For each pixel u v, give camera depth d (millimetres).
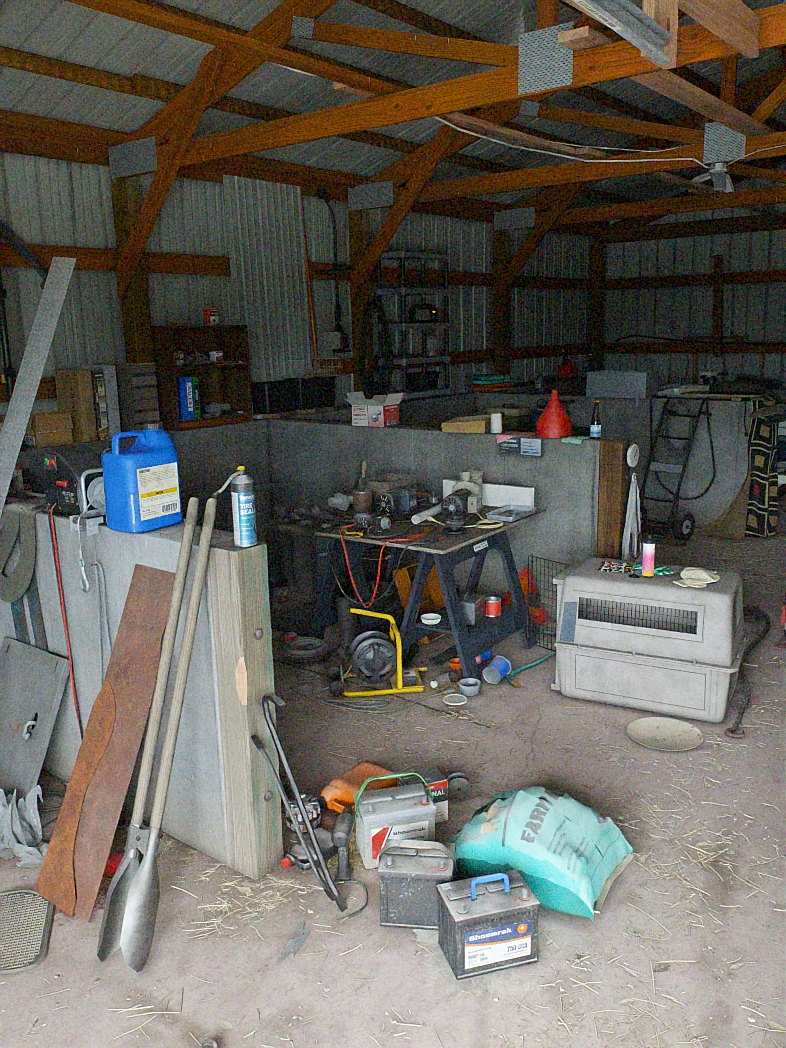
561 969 2547
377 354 8408
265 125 4990
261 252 7034
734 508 7584
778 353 10548
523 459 5489
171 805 3232
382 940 2685
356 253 7822
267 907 2849
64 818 2964
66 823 2951
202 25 3479
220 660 2893
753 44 3329
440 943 2628
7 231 5393
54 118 5441
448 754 3843
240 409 6785
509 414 8506
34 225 5585
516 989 2474
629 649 4164
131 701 2938
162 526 3121
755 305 10609
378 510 4941
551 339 11059
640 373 7951
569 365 10824
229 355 6751
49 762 3750
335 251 7477
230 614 2817
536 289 10626
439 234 8965
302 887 2947
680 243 11019
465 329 9533
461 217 9169
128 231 5922
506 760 3778
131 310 6039
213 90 5191
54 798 3554
